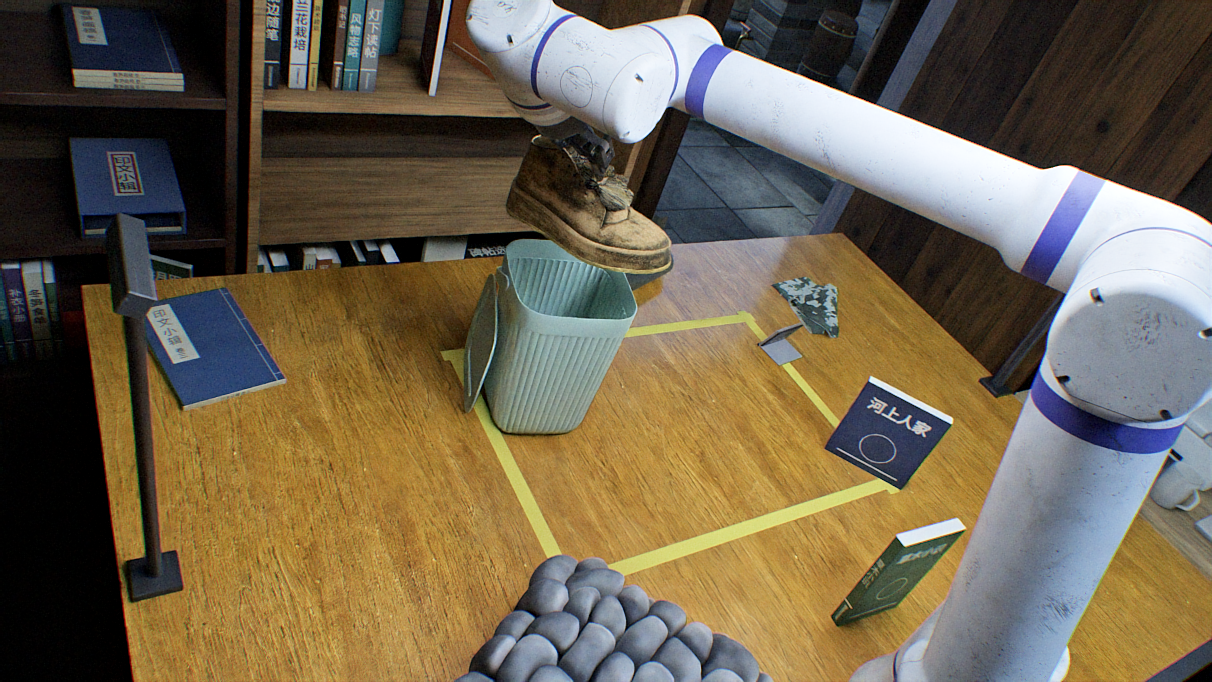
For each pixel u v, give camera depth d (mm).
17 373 1702
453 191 2078
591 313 1531
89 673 1785
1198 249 691
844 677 1302
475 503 1353
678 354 1799
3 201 1603
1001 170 826
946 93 2821
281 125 1924
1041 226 793
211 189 1791
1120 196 780
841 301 2161
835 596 1419
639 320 1852
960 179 835
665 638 1096
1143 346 636
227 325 1477
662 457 1551
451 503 1339
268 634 1100
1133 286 627
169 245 1655
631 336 1800
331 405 1421
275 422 1361
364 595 1179
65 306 1870
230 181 1623
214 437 1306
